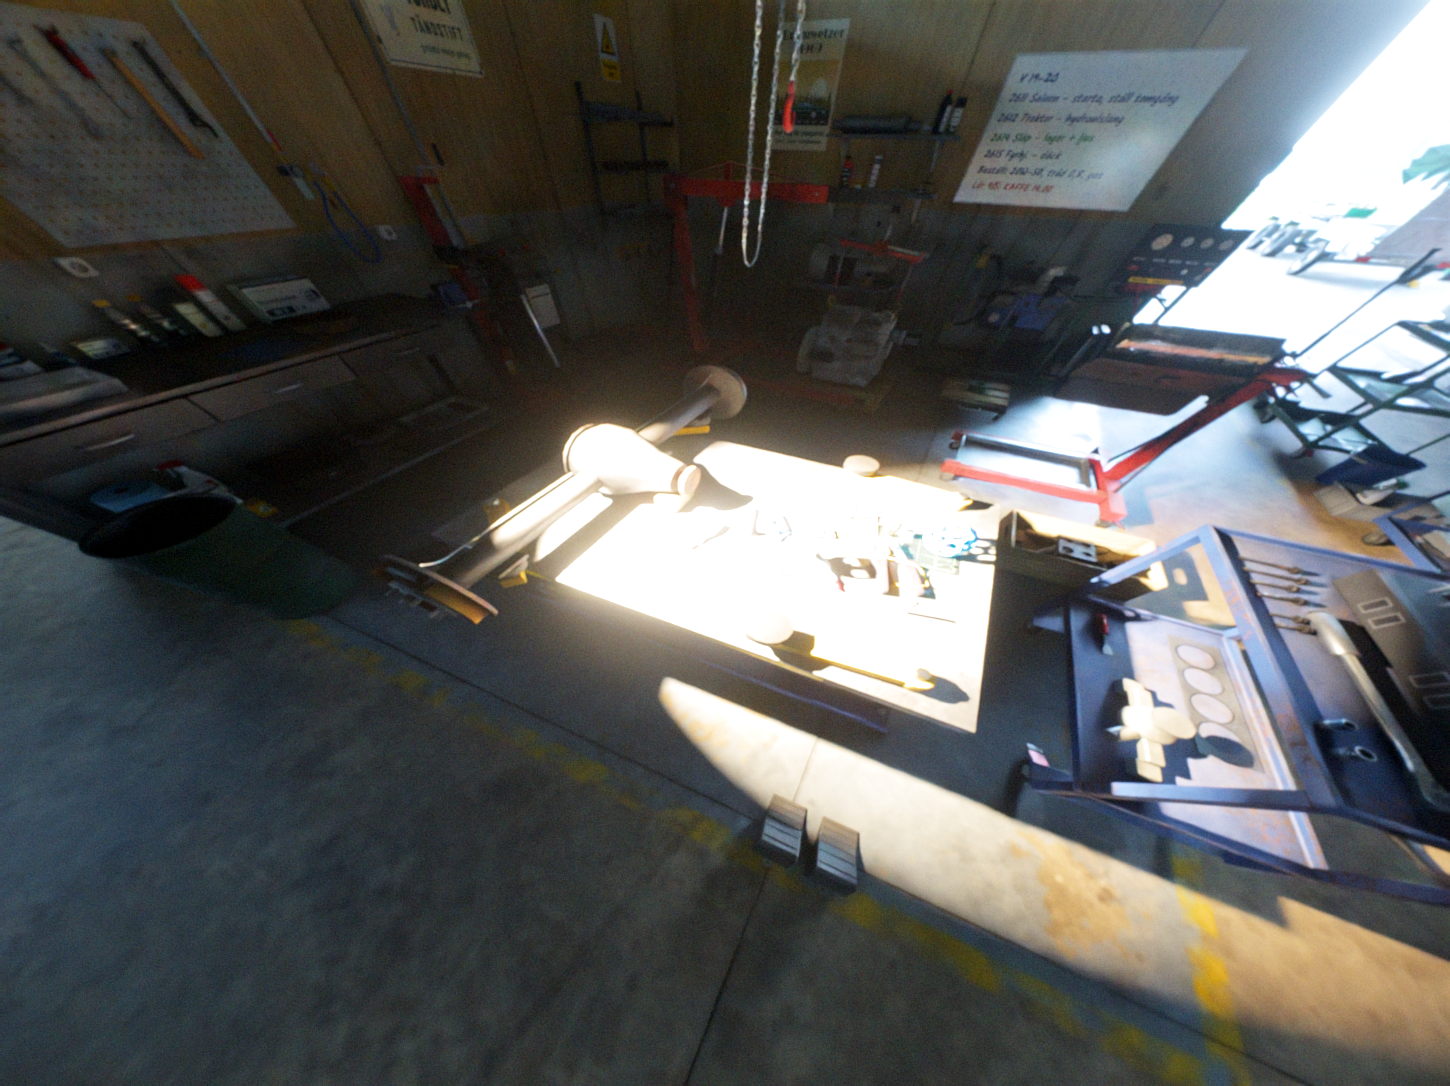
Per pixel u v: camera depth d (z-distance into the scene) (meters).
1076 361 1.783
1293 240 8.123
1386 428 3.019
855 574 1.076
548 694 1.433
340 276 2.041
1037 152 2.791
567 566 1.077
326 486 1.995
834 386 3.085
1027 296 3.113
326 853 1.101
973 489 2.367
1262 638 0.794
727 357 3.392
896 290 3.433
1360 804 0.607
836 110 2.993
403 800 1.194
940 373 3.626
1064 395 1.885
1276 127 2.380
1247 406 3.250
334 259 1.994
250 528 1.354
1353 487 2.305
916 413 3.053
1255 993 0.947
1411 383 2.452
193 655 1.515
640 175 3.325
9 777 1.217
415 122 2.015
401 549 1.931
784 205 3.589
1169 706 1.169
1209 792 0.745
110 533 1.273
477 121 2.227
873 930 1.012
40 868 1.068
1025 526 2.013
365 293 2.157
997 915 1.036
